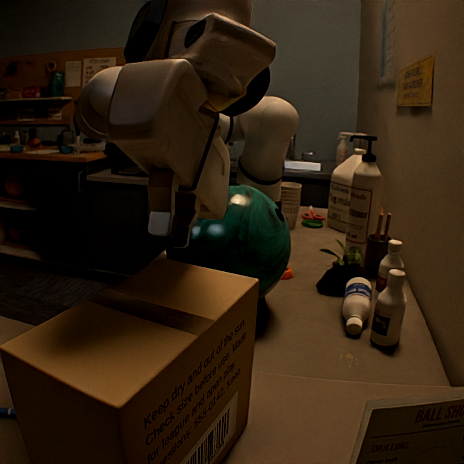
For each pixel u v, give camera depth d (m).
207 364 0.293
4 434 0.351
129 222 2.782
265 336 0.691
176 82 0.292
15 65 3.362
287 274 0.933
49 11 3.207
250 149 0.979
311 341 0.677
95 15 3.136
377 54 1.842
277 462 0.357
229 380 0.340
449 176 0.725
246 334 0.362
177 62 0.293
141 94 0.282
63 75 3.267
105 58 3.179
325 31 2.823
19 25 3.292
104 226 2.829
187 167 0.336
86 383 0.213
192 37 0.339
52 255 2.982
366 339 0.681
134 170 0.845
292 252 1.106
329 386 0.479
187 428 0.276
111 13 3.106
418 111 1.005
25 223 3.266
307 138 3.022
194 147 0.350
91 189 2.790
